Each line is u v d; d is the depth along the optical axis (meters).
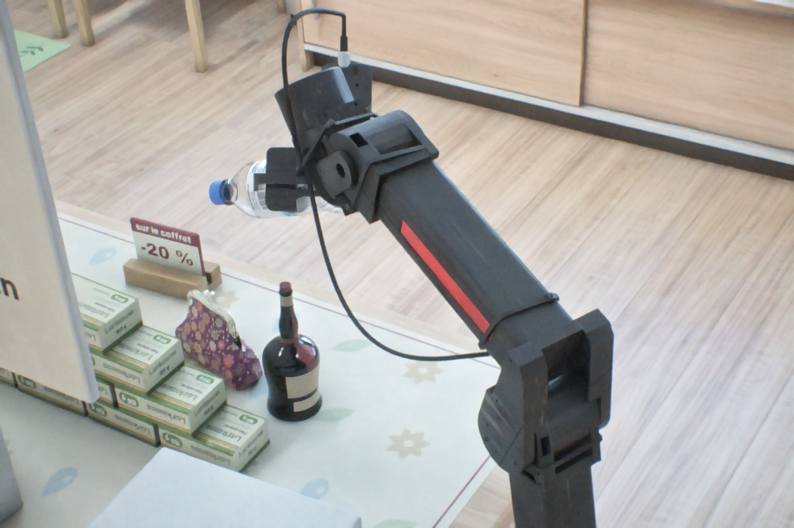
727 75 3.195
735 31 3.127
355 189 1.092
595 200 3.247
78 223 1.833
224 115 3.682
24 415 1.516
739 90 3.199
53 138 3.621
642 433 2.577
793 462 2.497
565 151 3.440
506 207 3.241
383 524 1.353
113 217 3.289
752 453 2.521
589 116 3.433
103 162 3.506
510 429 0.999
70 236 1.808
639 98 3.355
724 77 3.202
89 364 0.713
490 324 0.995
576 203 3.240
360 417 1.485
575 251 3.078
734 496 2.434
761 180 3.282
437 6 3.509
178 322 1.642
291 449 1.448
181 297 1.680
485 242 1.030
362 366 1.556
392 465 1.421
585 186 3.300
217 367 1.536
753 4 3.010
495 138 3.511
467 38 3.511
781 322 2.832
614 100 3.397
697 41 3.190
